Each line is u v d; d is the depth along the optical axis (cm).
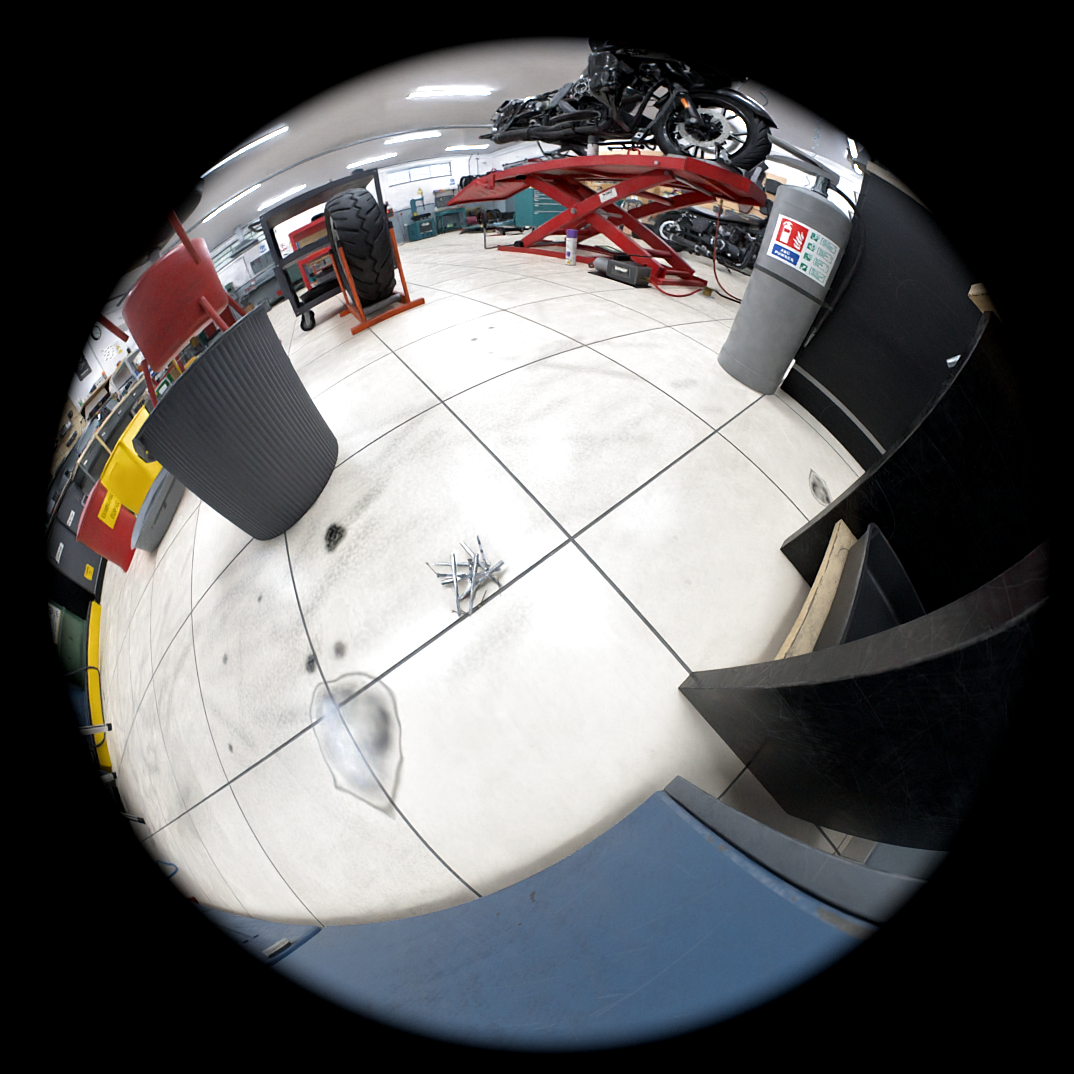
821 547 30.9
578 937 5.2
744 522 40.8
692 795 15.3
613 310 78.9
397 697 29.3
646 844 11.3
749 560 37.8
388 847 19.4
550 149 236.4
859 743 8.0
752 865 5.0
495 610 34.6
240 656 28.4
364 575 36.2
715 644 32.6
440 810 23.2
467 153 264.1
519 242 142.4
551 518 40.6
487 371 57.5
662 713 29.1
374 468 44.9
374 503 41.5
